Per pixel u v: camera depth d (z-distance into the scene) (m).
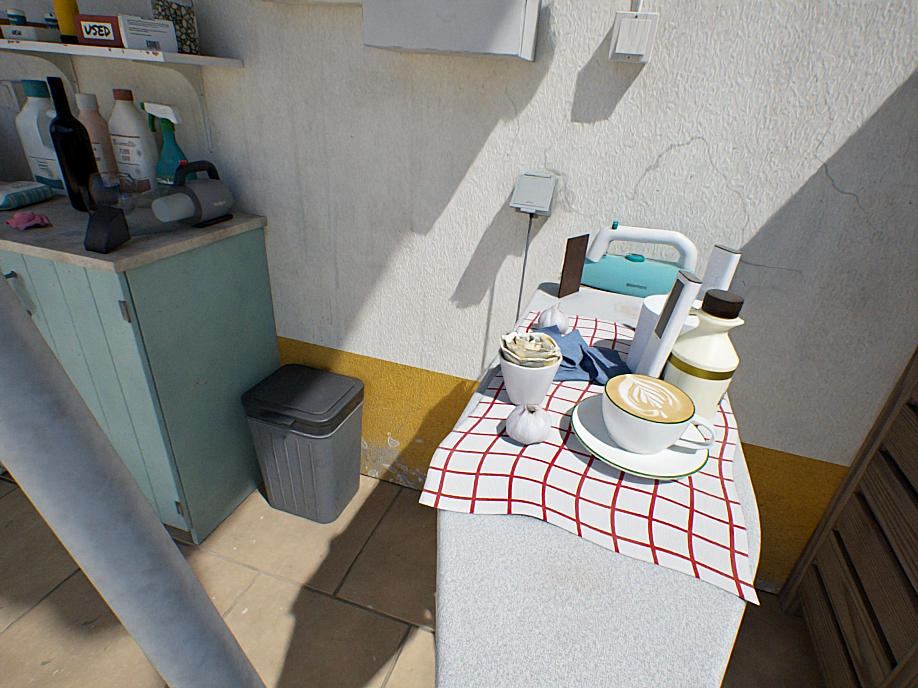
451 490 0.495
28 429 0.076
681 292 0.582
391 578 1.396
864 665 1.006
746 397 1.219
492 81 1.082
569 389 0.683
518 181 1.096
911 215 0.964
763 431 1.244
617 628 0.381
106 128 1.341
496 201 1.194
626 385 0.570
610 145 1.068
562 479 0.522
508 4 0.883
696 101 0.988
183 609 0.094
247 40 1.205
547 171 1.129
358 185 1.283
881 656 0.963
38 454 0.077
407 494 1.683
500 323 1.333
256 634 1.230
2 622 1.210
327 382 1.482
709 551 0.452
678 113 1.006
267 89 1.244
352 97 1.189
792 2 0.882
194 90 1.278
